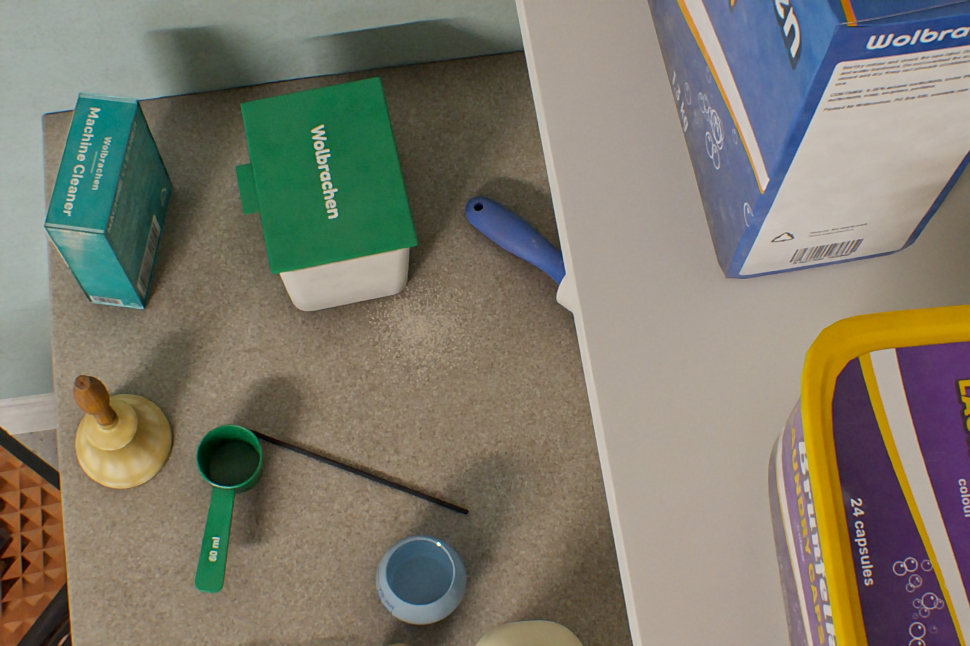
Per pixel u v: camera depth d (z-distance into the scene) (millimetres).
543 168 1348
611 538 1234
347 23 1300
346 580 1218
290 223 1190
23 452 1644
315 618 1207
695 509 682
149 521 1231
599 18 769
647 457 690
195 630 1201
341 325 1293
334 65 1364
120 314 1293
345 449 1256
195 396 1269
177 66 1322
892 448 573
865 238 696
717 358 707
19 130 1381
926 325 589
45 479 1633
